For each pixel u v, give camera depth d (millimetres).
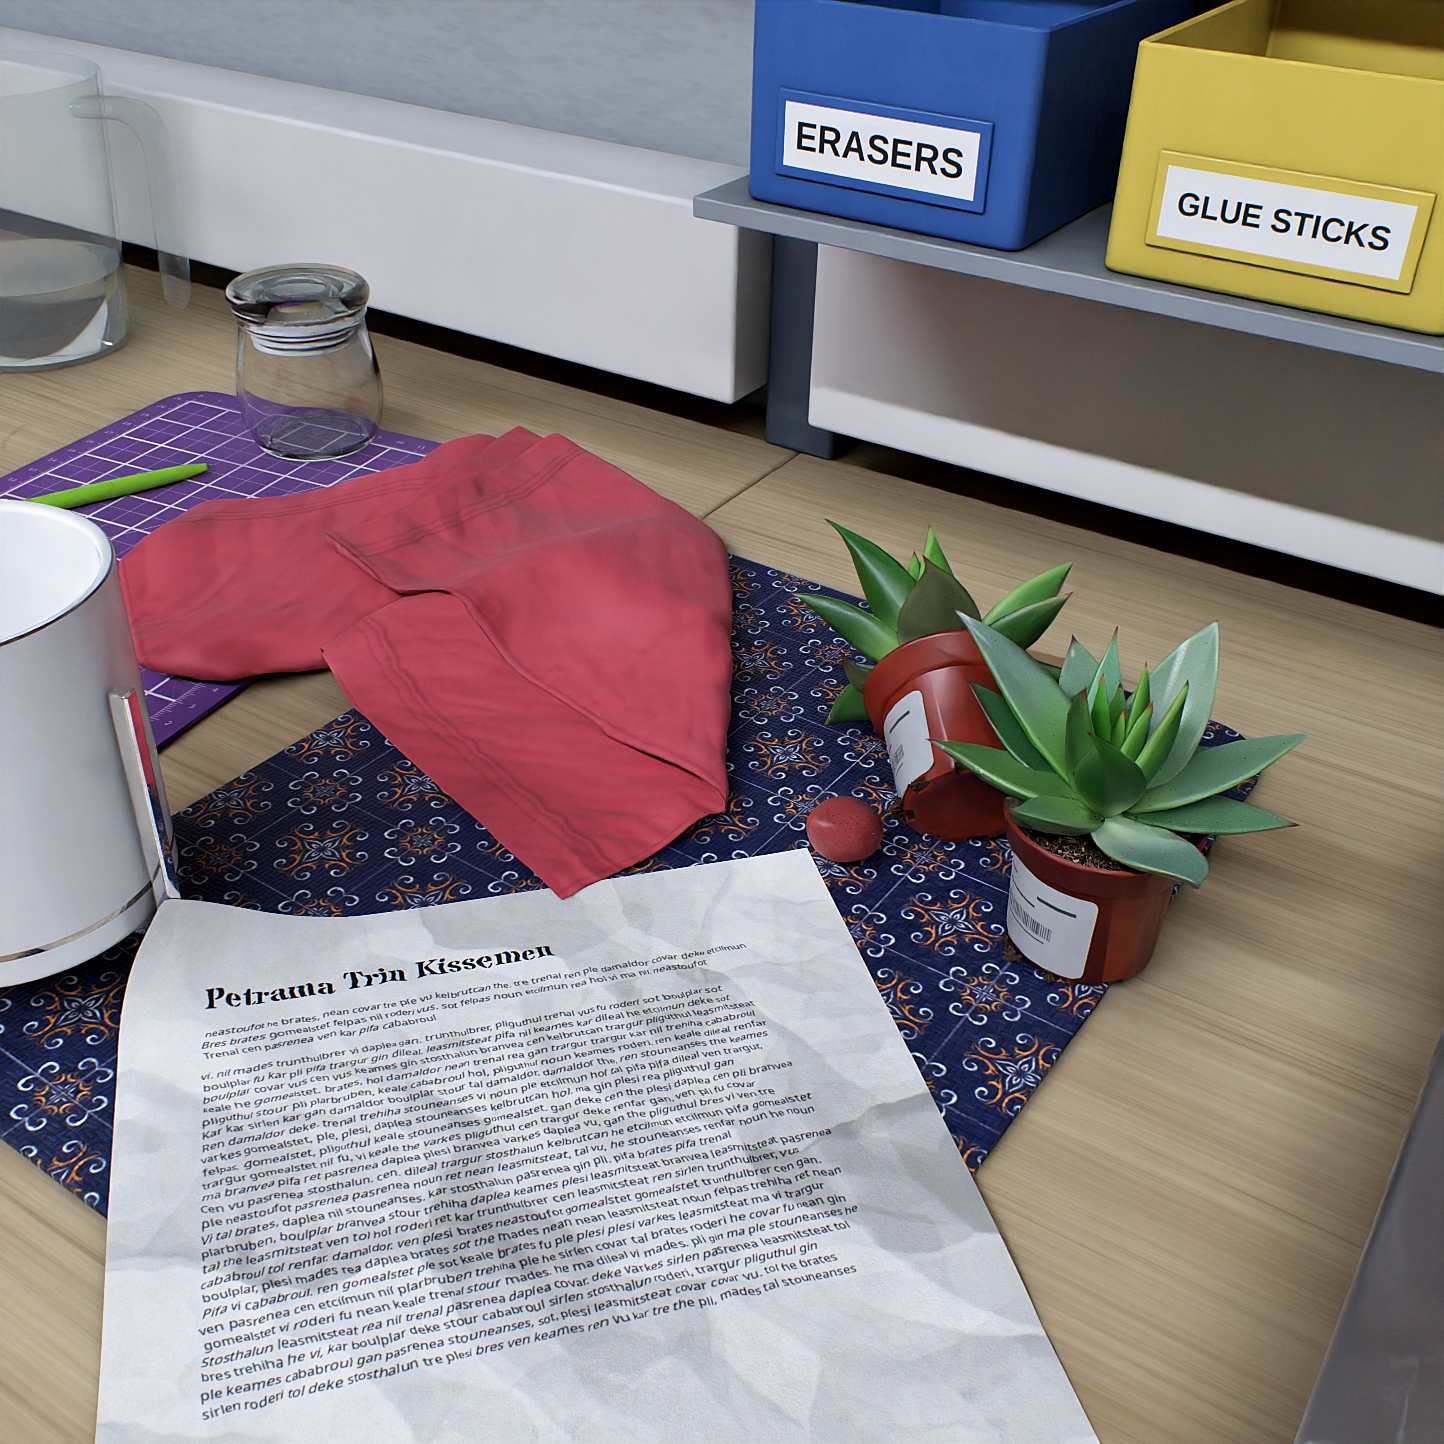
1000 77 514
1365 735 595
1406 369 591
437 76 874
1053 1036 455
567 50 820
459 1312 373
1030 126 517
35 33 1016
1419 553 620
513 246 798
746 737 579
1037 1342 372
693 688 573
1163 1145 425
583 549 631
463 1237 391
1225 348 625
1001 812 516
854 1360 366
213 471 758
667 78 795
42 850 409
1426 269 472
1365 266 479
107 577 406
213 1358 362
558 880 504
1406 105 454
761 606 661
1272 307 500
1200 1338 376
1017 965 479
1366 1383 311
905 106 537
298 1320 370
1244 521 654
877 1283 382
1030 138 519
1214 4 620
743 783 555
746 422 830
